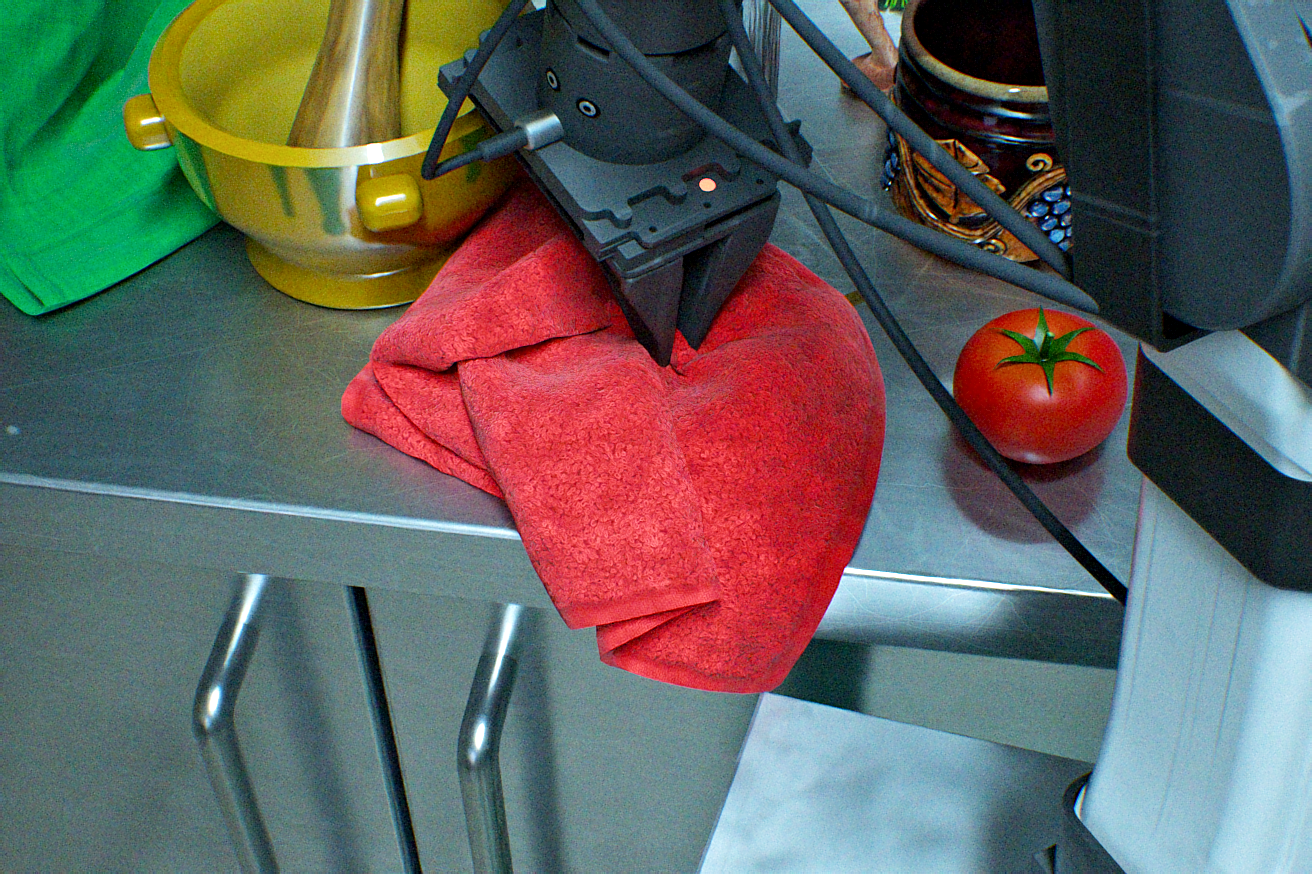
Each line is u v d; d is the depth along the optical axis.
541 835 0.889
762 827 0.658
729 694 0.784
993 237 0.749
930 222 0.755
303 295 0.760
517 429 0.667
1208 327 0.315
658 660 0.680
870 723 0.686
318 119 0.733
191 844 0.950
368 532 0.694
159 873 0.979
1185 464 0.368
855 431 0.698
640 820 0.866
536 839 0.892
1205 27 0.287
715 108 0.632
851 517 0.679
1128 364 0.736
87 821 0.951
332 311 0.761
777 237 0.787
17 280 0.770
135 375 0.739
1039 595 0.664
